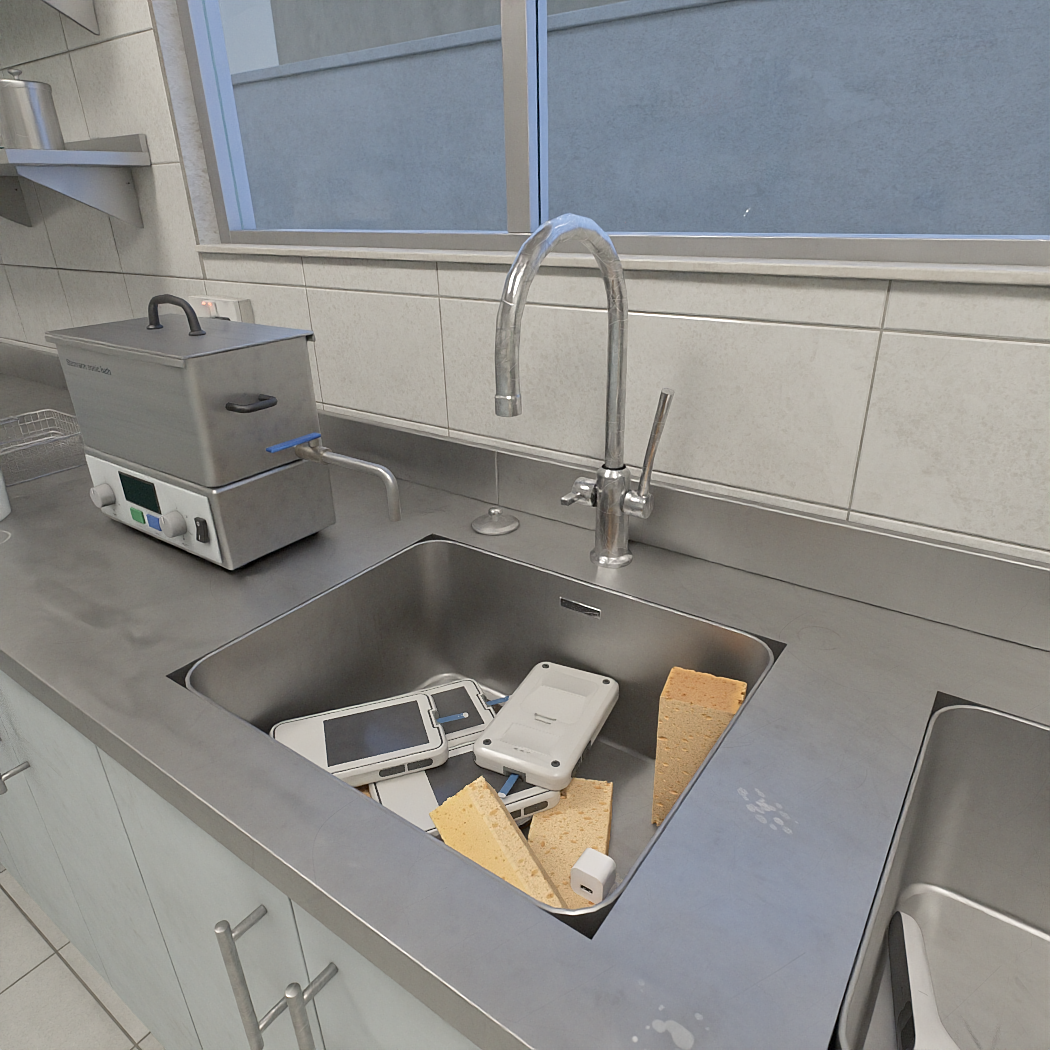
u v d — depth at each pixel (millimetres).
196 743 636
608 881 663
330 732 815
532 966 446
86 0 1260
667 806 798
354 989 581
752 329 805
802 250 787
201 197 1325
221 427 846
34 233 1698
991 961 666
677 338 860
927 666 712
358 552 971
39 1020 1299
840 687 686
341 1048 651
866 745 614
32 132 1268
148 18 1202
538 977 439
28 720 904
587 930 489
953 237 712
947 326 696
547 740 795
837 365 766
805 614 804
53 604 864
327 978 578
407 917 478
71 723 718
